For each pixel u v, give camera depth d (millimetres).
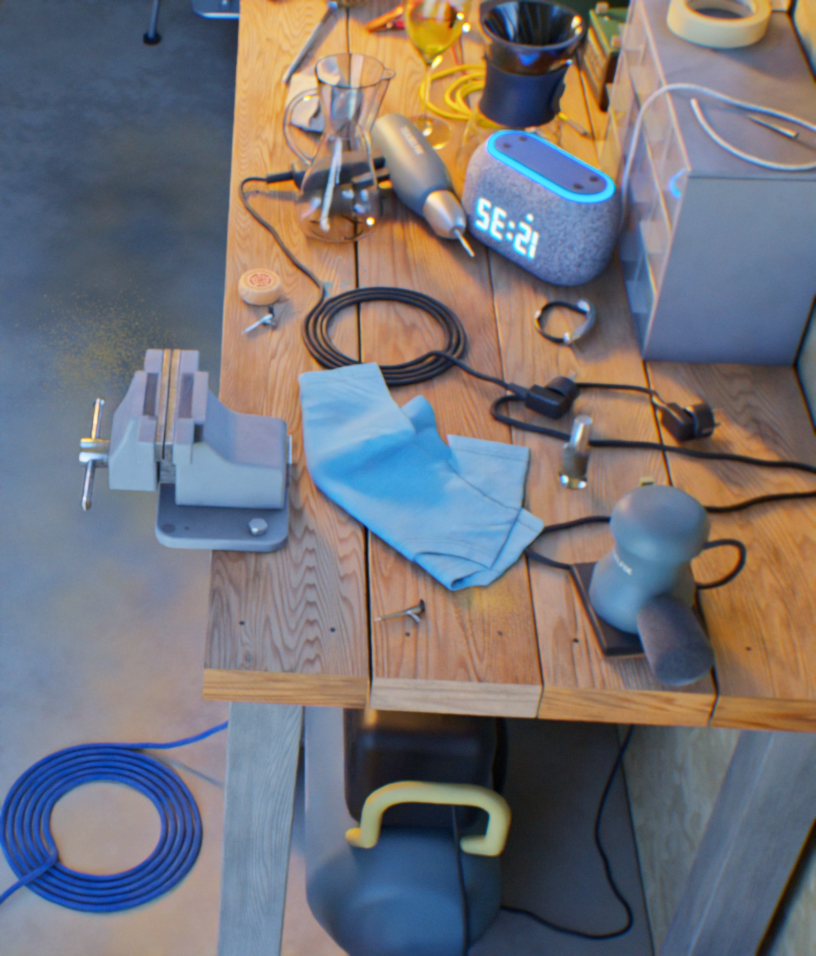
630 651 1593
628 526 1540
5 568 2975
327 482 1761
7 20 4373
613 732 2683
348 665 1599
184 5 4406
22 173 3864
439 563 1677
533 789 2609
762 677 1576
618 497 1751
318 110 2266
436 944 2197
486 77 2070
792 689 1565
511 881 2493
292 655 1610
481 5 2065
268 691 1615
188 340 3416
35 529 3042
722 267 1814
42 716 2736
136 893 2483
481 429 1832
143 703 2750
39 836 2560
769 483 1760
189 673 2793
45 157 3909
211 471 1700
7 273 3593
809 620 1624
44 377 3345
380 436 1774
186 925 2454
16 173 3865
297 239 2090
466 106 2299
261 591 1670
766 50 1907
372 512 1729
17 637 2859
